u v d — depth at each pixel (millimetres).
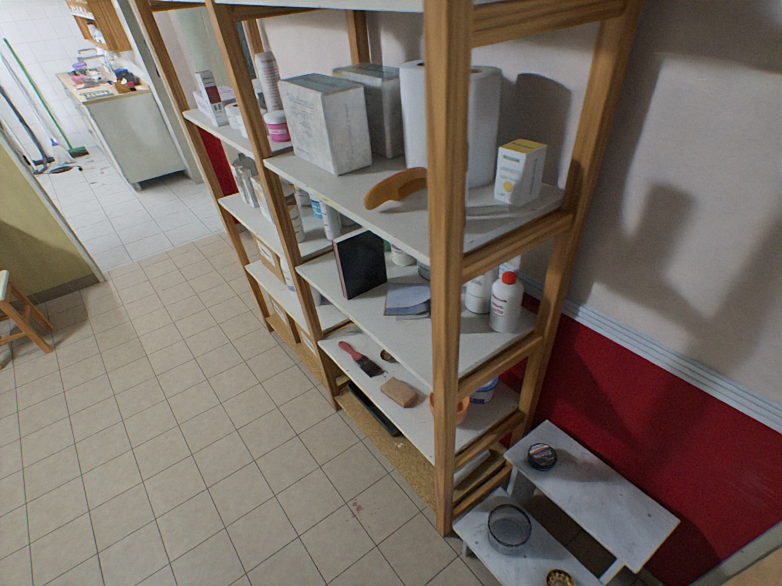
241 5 927
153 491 1727
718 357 815
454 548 1483
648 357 929
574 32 742
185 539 1571
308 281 1350
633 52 686
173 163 4203
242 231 3375
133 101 3758
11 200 2448
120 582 1474
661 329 884
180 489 1725
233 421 1967
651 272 842
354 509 1613
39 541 1603
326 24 1298
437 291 734
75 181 4500
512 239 784
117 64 4029
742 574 1363
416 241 763
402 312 1175
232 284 2827
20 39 4545
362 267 1200
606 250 899
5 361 2393
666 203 756
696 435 941
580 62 759
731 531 990
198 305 2674
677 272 800
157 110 3896
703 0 588
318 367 2036
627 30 635
